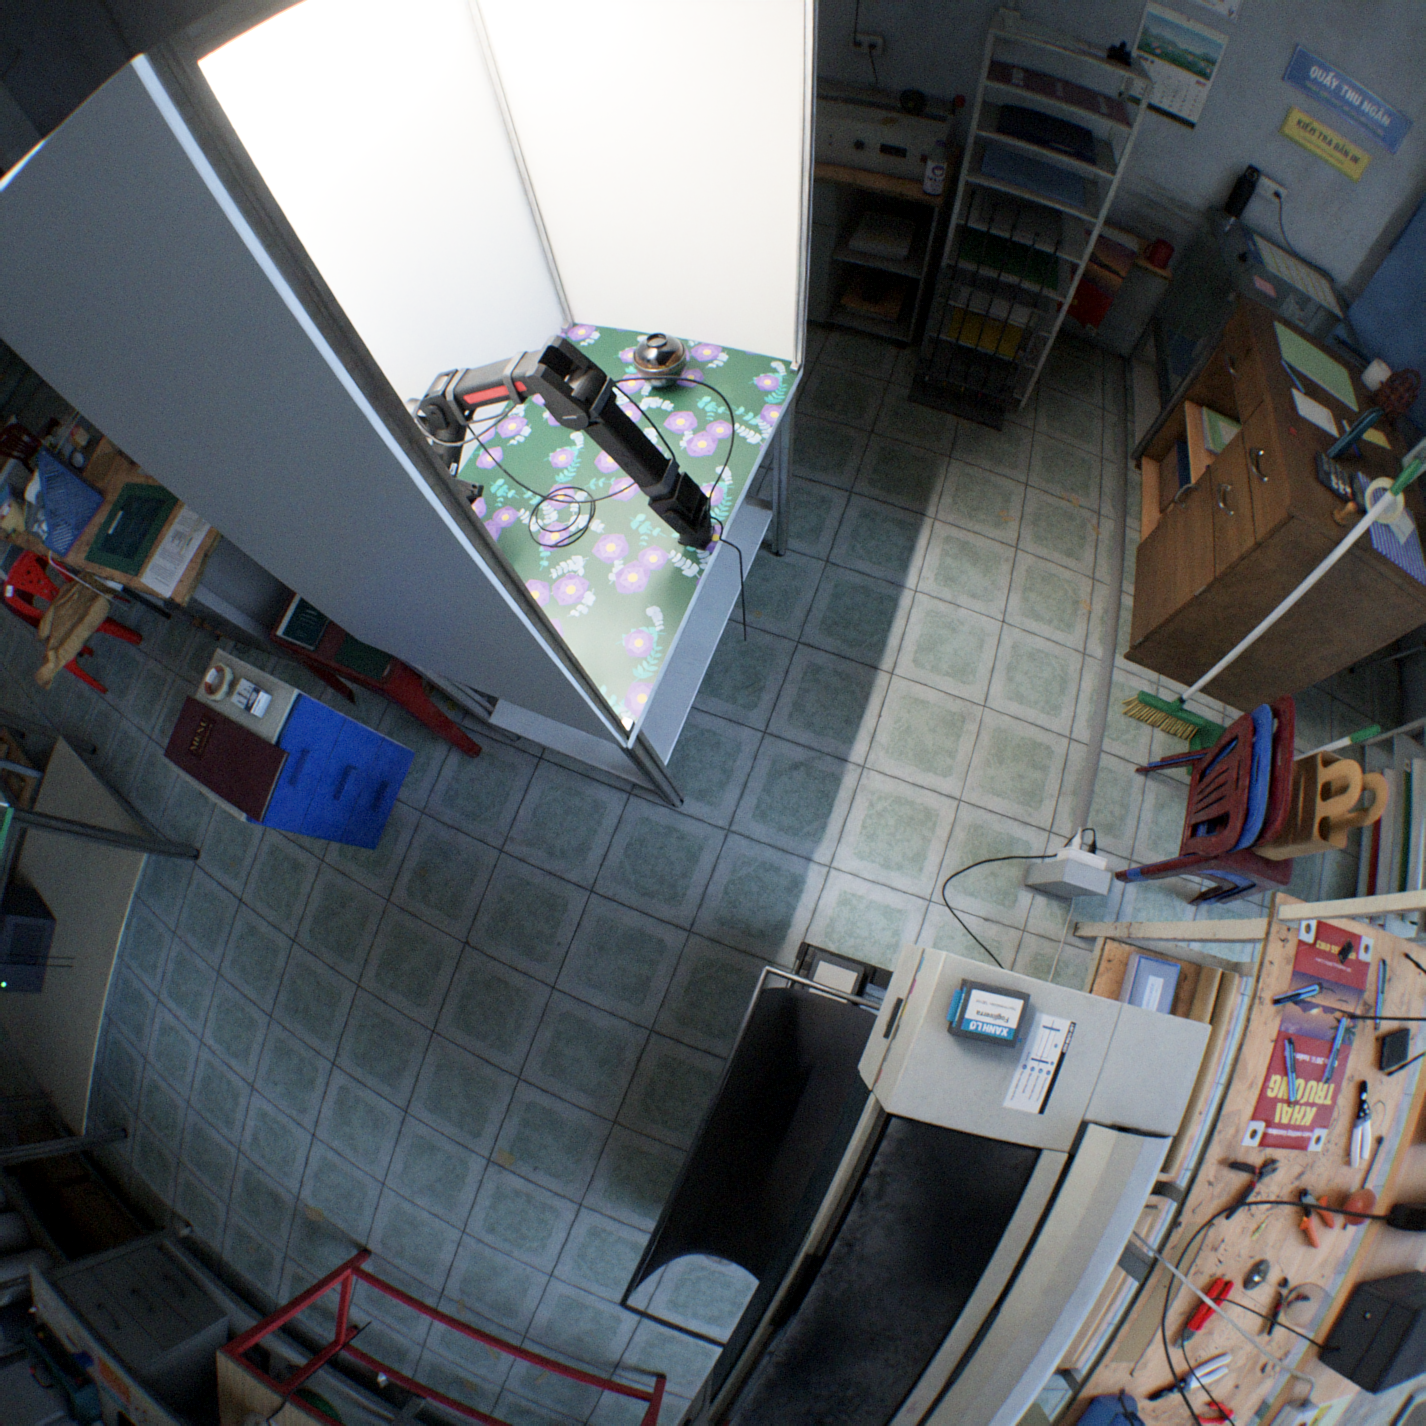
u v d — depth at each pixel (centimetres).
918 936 162.0
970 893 164.2
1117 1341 58.1
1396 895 51.9
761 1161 122.3
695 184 87.9
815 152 157.2
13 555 172.7
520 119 79.4
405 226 75.9
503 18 57.7
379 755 164.3
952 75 136.8
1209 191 129.6
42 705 209.3
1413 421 141.9
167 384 31.4
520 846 176.0
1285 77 71.0
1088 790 169.0
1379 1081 64.4
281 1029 161.9
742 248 99.5
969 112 148.9
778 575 195.5
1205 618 143.0
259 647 177.9
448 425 88.9
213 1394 91.9
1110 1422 47.5
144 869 180.3
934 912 163.5
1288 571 111.0
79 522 135.8
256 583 154.3
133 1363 61.7
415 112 62.5
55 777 169.9
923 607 189.5
